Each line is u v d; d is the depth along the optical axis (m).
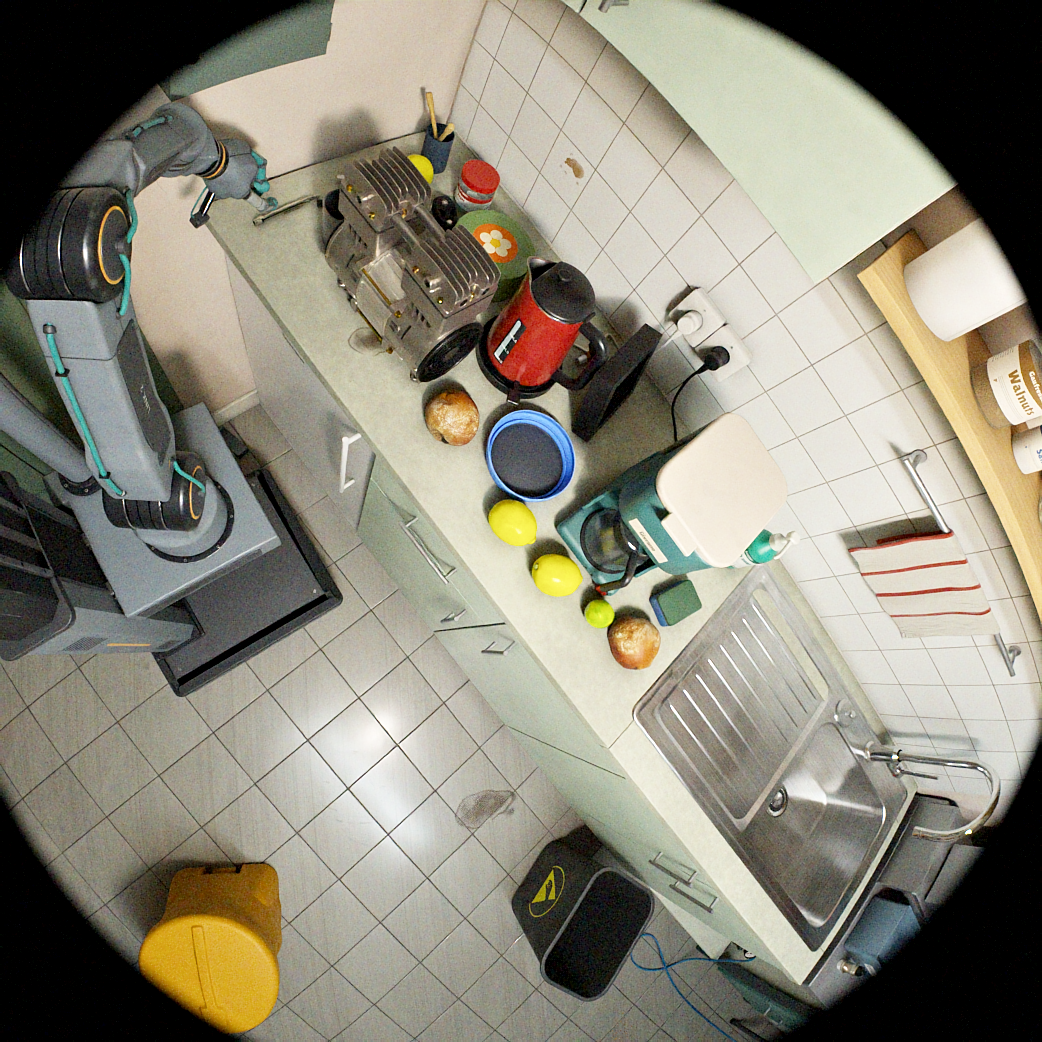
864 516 0.905
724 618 1.041
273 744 1.482
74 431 1.142
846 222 0.415
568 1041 1.565
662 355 1.051
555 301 0.781
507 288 0.972
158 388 1.219
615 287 1.034
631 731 0.918
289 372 1.103
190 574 0.823
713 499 0.689
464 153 1.069
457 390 0.891
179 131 0.495
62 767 1.257
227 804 1.401
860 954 0.942
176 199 0.801
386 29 0.751
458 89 0.998
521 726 1.443
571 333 0.825
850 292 0.701
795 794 1.229
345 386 0.865
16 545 0.533
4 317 0.719
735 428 0.733
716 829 0.938
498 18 0.806
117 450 0.525
